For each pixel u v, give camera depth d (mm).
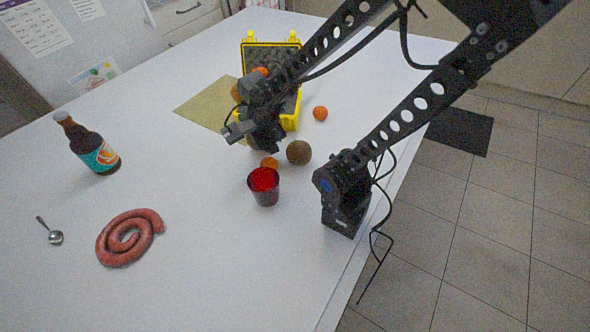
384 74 1016
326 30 325
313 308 497
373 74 1021
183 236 611
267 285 529
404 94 925
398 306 1129
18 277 569
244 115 680
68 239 622
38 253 603
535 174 1539
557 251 1243
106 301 526
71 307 522
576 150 1641
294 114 778
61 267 578
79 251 601
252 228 614
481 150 1679
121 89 1051
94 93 1043
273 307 502
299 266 550
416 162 1649
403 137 372
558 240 1277
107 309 516
